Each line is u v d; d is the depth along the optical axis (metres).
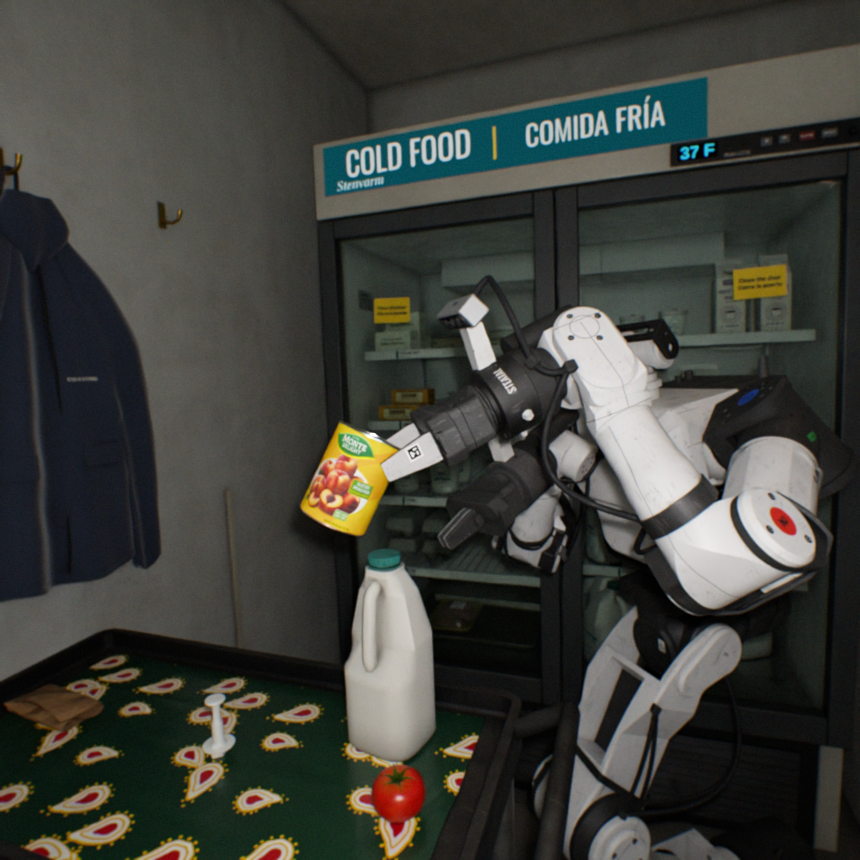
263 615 1.699
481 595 2.236
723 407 0.761
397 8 1.856
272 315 1.749
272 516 1.746
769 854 1.074
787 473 0.582
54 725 0.764
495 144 1.432
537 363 0.575
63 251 1.005
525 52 2.148
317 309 2.008
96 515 1.062
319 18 1.892
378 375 1.905
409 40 2.042
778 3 1.882
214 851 0.561
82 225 1.128
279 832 0.583
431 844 0.562
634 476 0.545
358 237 1.605
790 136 1.214
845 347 1.226
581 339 0.587
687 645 0.900
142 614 1.268
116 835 0.584
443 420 0.563
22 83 1.008
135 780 0.666
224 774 0.673
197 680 0.891
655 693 0.877
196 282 1.436
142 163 1.270
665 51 2.014
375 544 1.876
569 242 1.398
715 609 0.543
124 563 1.123
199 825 0.595
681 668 0.882
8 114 0.985
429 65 2.218
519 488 0.818
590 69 2.104
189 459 1.411
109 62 1.184
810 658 1.446
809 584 1.459
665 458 0.536
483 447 2.293
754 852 1.075
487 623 1.983
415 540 1.859
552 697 1.536
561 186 1.398
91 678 0.904
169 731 0.760
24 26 1.009
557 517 1.075
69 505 1.026
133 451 1.146
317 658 1.997
